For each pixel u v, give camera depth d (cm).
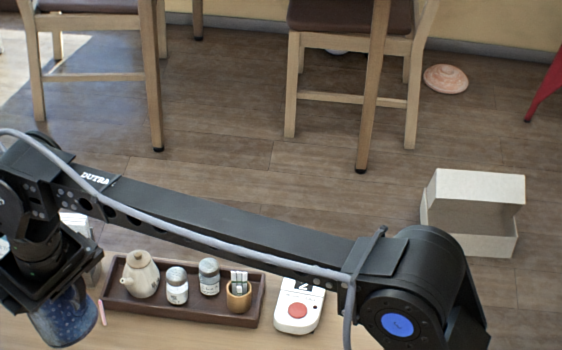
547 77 264.5
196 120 271.9
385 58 302.3
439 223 240.4
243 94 283.0
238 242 67.1
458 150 265.2
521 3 289.4
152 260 124.4
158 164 255.5
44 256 84.1
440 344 60.2
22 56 297.1
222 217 68.7
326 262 64.1
